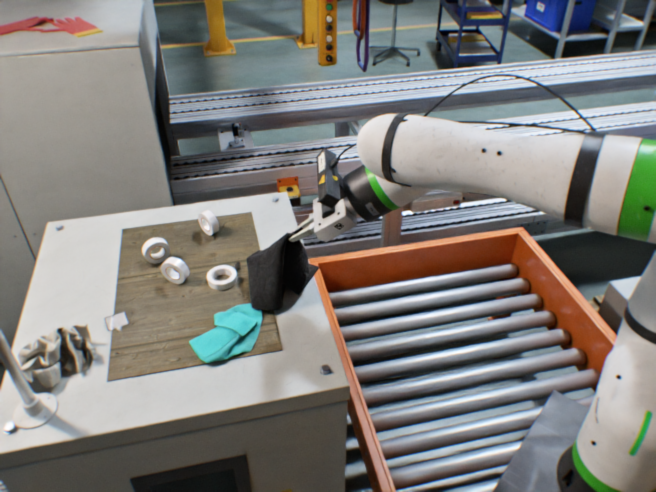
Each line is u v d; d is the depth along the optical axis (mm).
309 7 5336
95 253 1281
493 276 2337
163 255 1243
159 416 933
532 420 1768
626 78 3016
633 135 2504
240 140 2572
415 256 2274
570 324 2056
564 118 2584
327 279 2240
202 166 2254
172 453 982
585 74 3011
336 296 2221
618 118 2577
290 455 1069
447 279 2301
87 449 924
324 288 2062
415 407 1802
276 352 1042
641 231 663
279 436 1024
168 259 1173
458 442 1728
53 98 1742
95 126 1824
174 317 1112
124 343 1059
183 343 1057
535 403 2186
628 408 835
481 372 1912
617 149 665
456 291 2234
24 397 906
